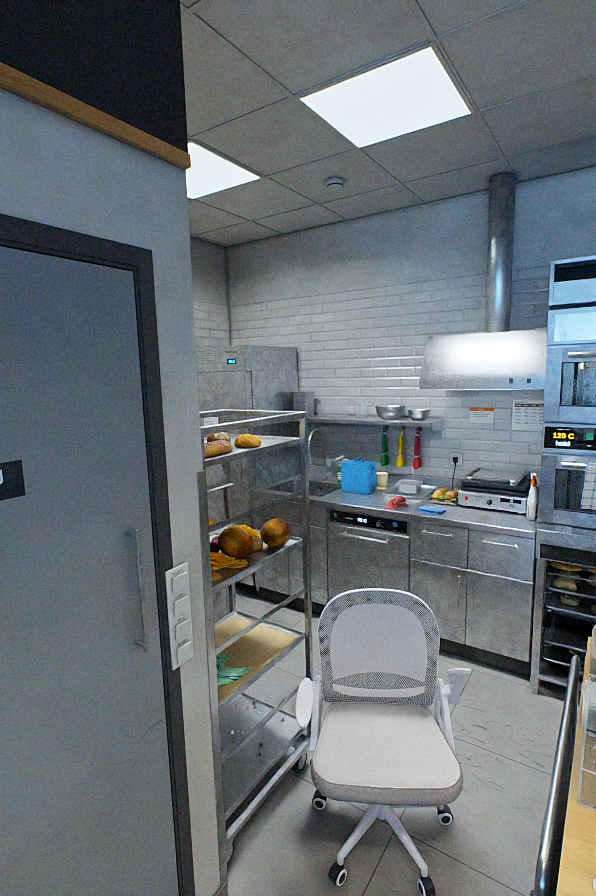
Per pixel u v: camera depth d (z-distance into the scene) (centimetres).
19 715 102.1
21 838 104.2
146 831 133.7
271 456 389.0
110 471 116.8
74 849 115.2
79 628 112.6
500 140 247.0
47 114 99.1
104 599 117.7
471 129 234.8
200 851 153.0
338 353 391.1
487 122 228.5
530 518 278.5
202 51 173.2
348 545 327.0
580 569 254.0
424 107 212.9
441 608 296.3
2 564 97.3
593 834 86.9
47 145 99.5
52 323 102.7
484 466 340.1
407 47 173.9
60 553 107.5
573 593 250.3
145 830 133.4
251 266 426.5
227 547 182.8
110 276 113.5
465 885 168.3
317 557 342.7
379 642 193.2
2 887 101.5
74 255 105.8
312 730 186.6
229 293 444.3
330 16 157.7
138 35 113.5
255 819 195.3
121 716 124.2
